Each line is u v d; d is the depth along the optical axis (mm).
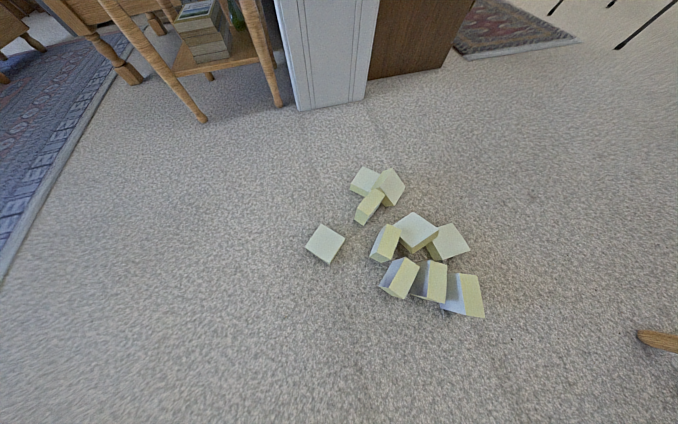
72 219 494
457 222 428
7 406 313
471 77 686
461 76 692
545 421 273
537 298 348
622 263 366
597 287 350
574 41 763
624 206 422
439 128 571
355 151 546
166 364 333
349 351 328
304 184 502
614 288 347
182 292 390
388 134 571
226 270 407
